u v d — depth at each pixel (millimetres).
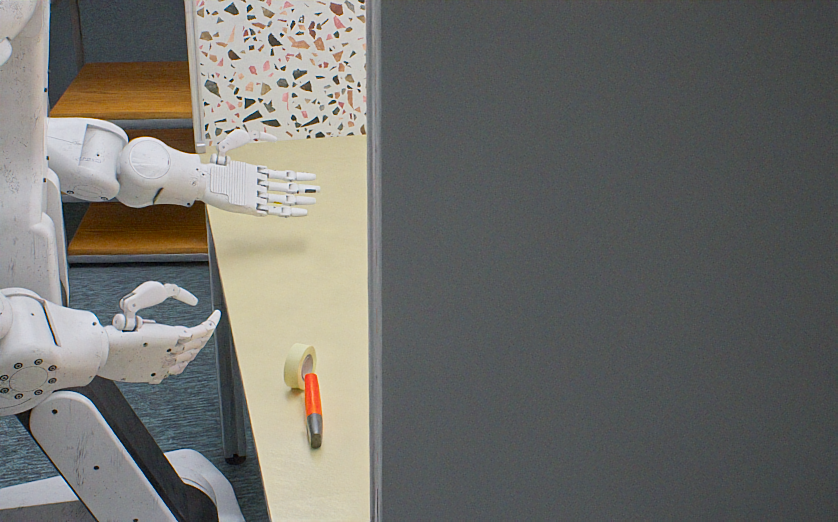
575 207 486
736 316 531
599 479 554
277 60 2167
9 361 1113
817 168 506
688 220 502
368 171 480
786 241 519
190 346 1302
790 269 527
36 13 1184
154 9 6212
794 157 501
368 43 455
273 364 1474
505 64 451
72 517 1647
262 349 1508
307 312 1602
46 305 1186
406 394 507
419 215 471
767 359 547
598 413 536
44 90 1275
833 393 566
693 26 463
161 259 3318
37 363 1128
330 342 1527
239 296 1644
